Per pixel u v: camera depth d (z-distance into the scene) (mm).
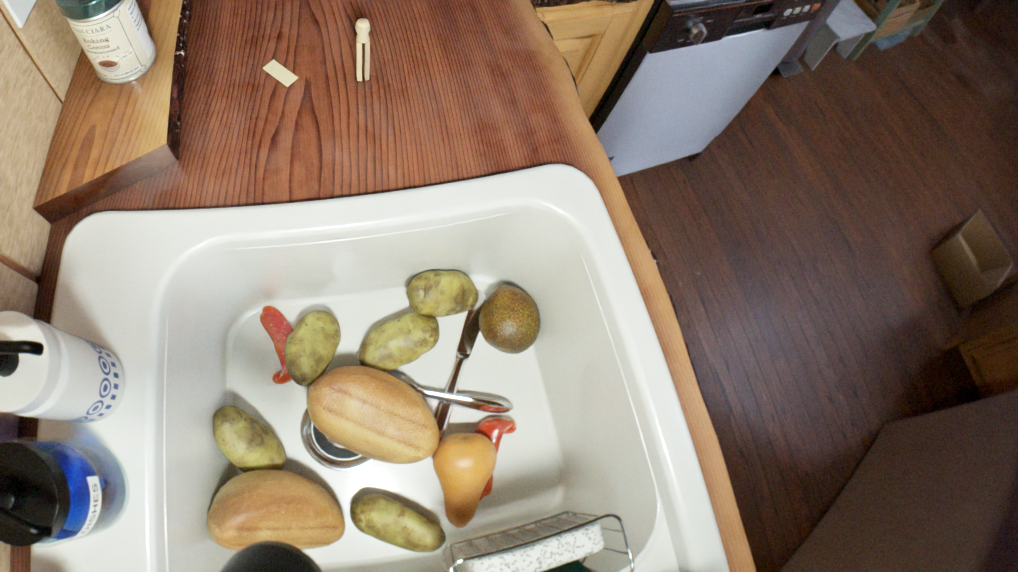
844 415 627
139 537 205
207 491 311
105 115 481
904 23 1515
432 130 508
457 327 507
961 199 955
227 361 477
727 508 185
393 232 433
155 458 260
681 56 860
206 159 486
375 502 326
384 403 388
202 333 434
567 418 375
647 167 1274
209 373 418
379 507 320
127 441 264
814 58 1592
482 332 462
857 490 430
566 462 357
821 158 1284
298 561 111
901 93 1422
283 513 289
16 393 196
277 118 526
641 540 196
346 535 323
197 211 429
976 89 1321
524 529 232
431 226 436
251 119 525
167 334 356
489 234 471
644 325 319
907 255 899
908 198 1052
